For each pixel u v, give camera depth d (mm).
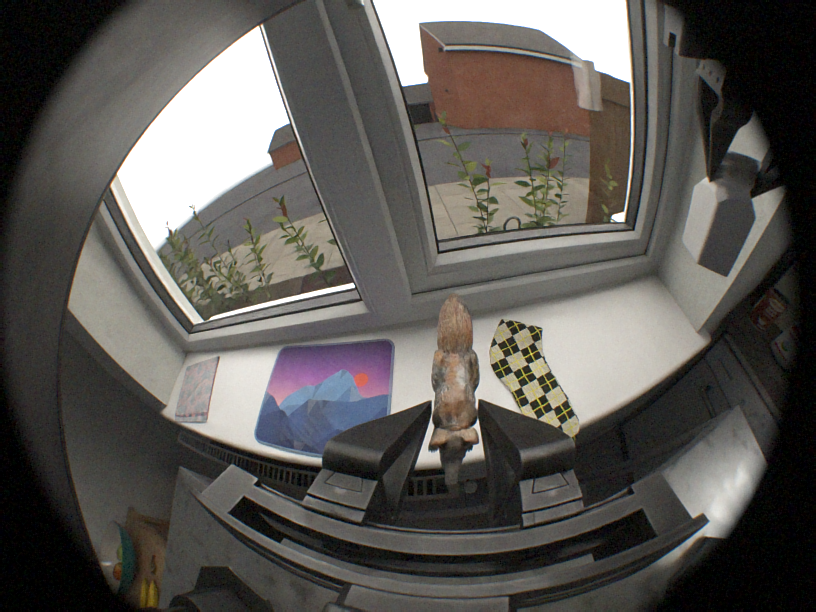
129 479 276
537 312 328
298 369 358
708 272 120
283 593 95
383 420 94
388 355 342
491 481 76
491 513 65
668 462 100
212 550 124
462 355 135
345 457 63
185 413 319
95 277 179
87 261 154
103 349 194
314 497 51
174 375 403
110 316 222
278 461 571
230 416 311
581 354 255
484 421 105
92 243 163
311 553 156
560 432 57
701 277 139
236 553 134
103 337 194
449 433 104
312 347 386
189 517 162
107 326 210
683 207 150
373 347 358
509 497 52
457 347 137
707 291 126
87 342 204
